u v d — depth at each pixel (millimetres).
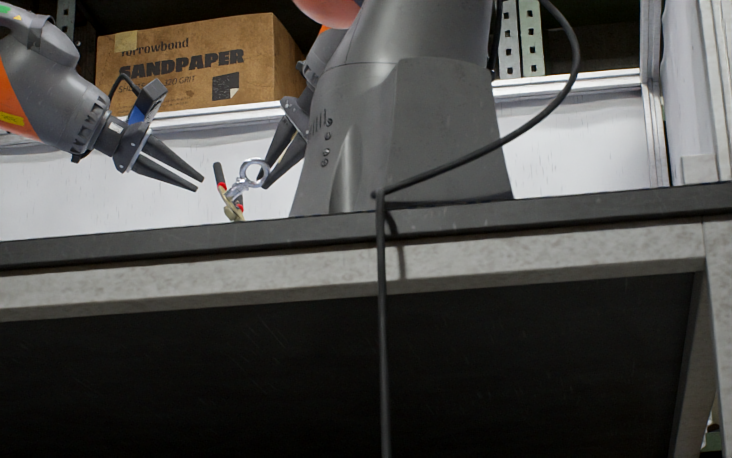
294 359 1569
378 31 1349
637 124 2477
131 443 1974
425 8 1350
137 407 1769
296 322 1435
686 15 1882
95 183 2613
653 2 2207
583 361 1609
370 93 1322
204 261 1233
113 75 2881
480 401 1780
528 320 1449
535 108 2518
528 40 2666
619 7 3080
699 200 1168
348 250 1215
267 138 2584
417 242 1207
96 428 1880
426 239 1206
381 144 1272
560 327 1476
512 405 1806
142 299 1232
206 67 2831
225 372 1615
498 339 1513
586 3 3061
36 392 1688
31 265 1252
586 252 1180
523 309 1412
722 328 1140
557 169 2477
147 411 1791
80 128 1974
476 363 1604
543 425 1924
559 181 2469
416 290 1224
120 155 2033
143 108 2035
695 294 1324
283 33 2889
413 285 1211
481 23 1392
